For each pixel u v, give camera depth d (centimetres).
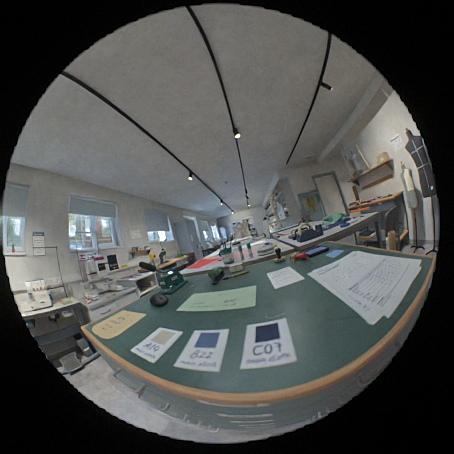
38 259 42.8
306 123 156.3
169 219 399.2
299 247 65.9
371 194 143.3
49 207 72.0
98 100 47.7
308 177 325.7
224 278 56.4
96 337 15.0
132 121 96.5
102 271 117.6
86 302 78.7
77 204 128.1
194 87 84.0
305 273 35.5
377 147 85.1
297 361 8.8
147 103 84.2
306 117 140.2
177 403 8.2
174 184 290.3
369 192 148.1
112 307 98.5
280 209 441.1
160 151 168.8
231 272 64.5
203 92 93.0
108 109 65.3
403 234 58.1
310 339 11.6
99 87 35.2
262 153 248.7
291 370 7.7
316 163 317.5
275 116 143.1
